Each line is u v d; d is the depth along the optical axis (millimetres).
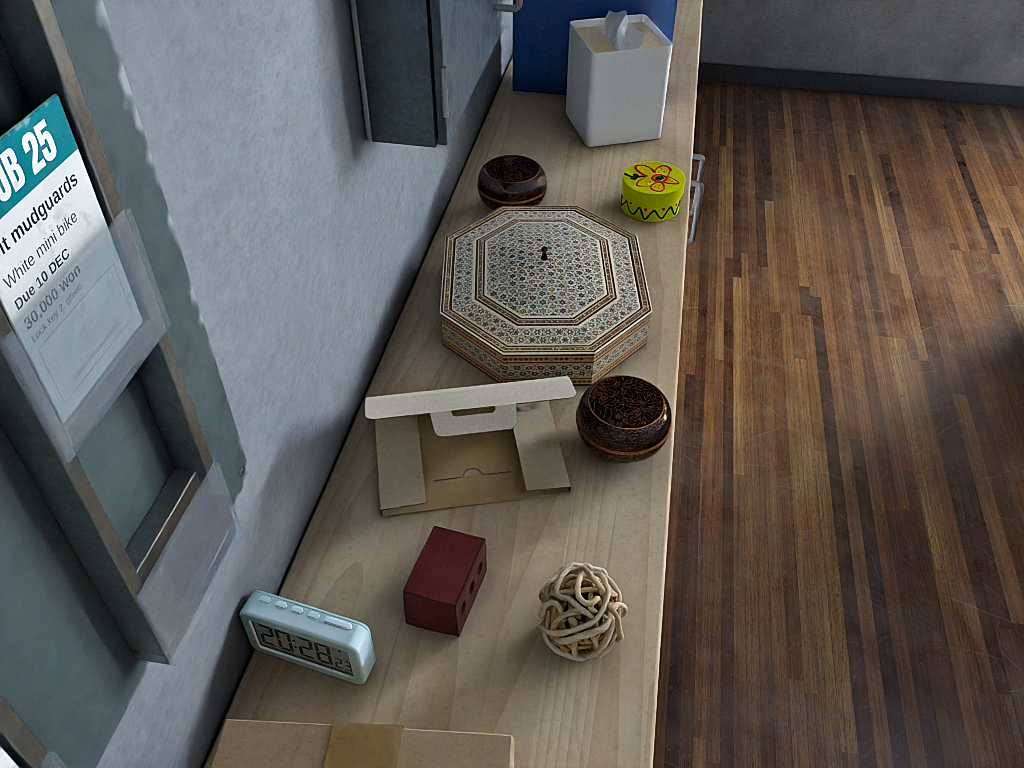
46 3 364
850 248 2774
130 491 514
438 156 1215
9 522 414
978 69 3423
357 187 897
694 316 2524
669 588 1862
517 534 861
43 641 451
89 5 424
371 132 893
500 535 860
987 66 3409
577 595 722
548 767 696
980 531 1975
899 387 2314
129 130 468
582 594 762
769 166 3141
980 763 1598
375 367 1041
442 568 771
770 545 1944
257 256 684
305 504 862
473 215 1273
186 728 666
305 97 738
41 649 450
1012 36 3321
